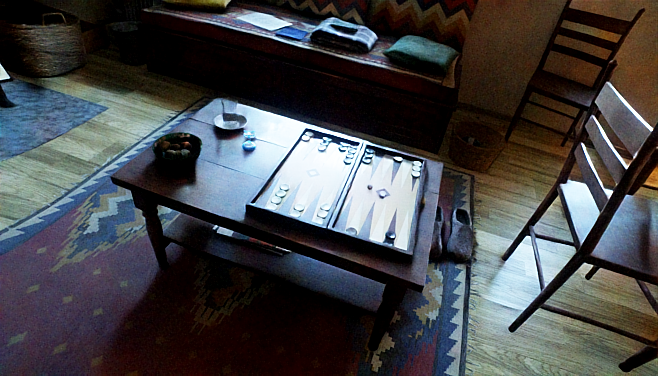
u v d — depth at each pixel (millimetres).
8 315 1118
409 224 1030
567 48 2207
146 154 1113
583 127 1190
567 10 2126
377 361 1165
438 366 1178
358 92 2113
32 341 1067
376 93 2084
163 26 2245
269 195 1039
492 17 2324
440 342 1247
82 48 2363
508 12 2280
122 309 1164
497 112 2642
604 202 983
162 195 991
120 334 1102
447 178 2006
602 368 1255
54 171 1610
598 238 1001
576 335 1341
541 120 2589
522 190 2029
